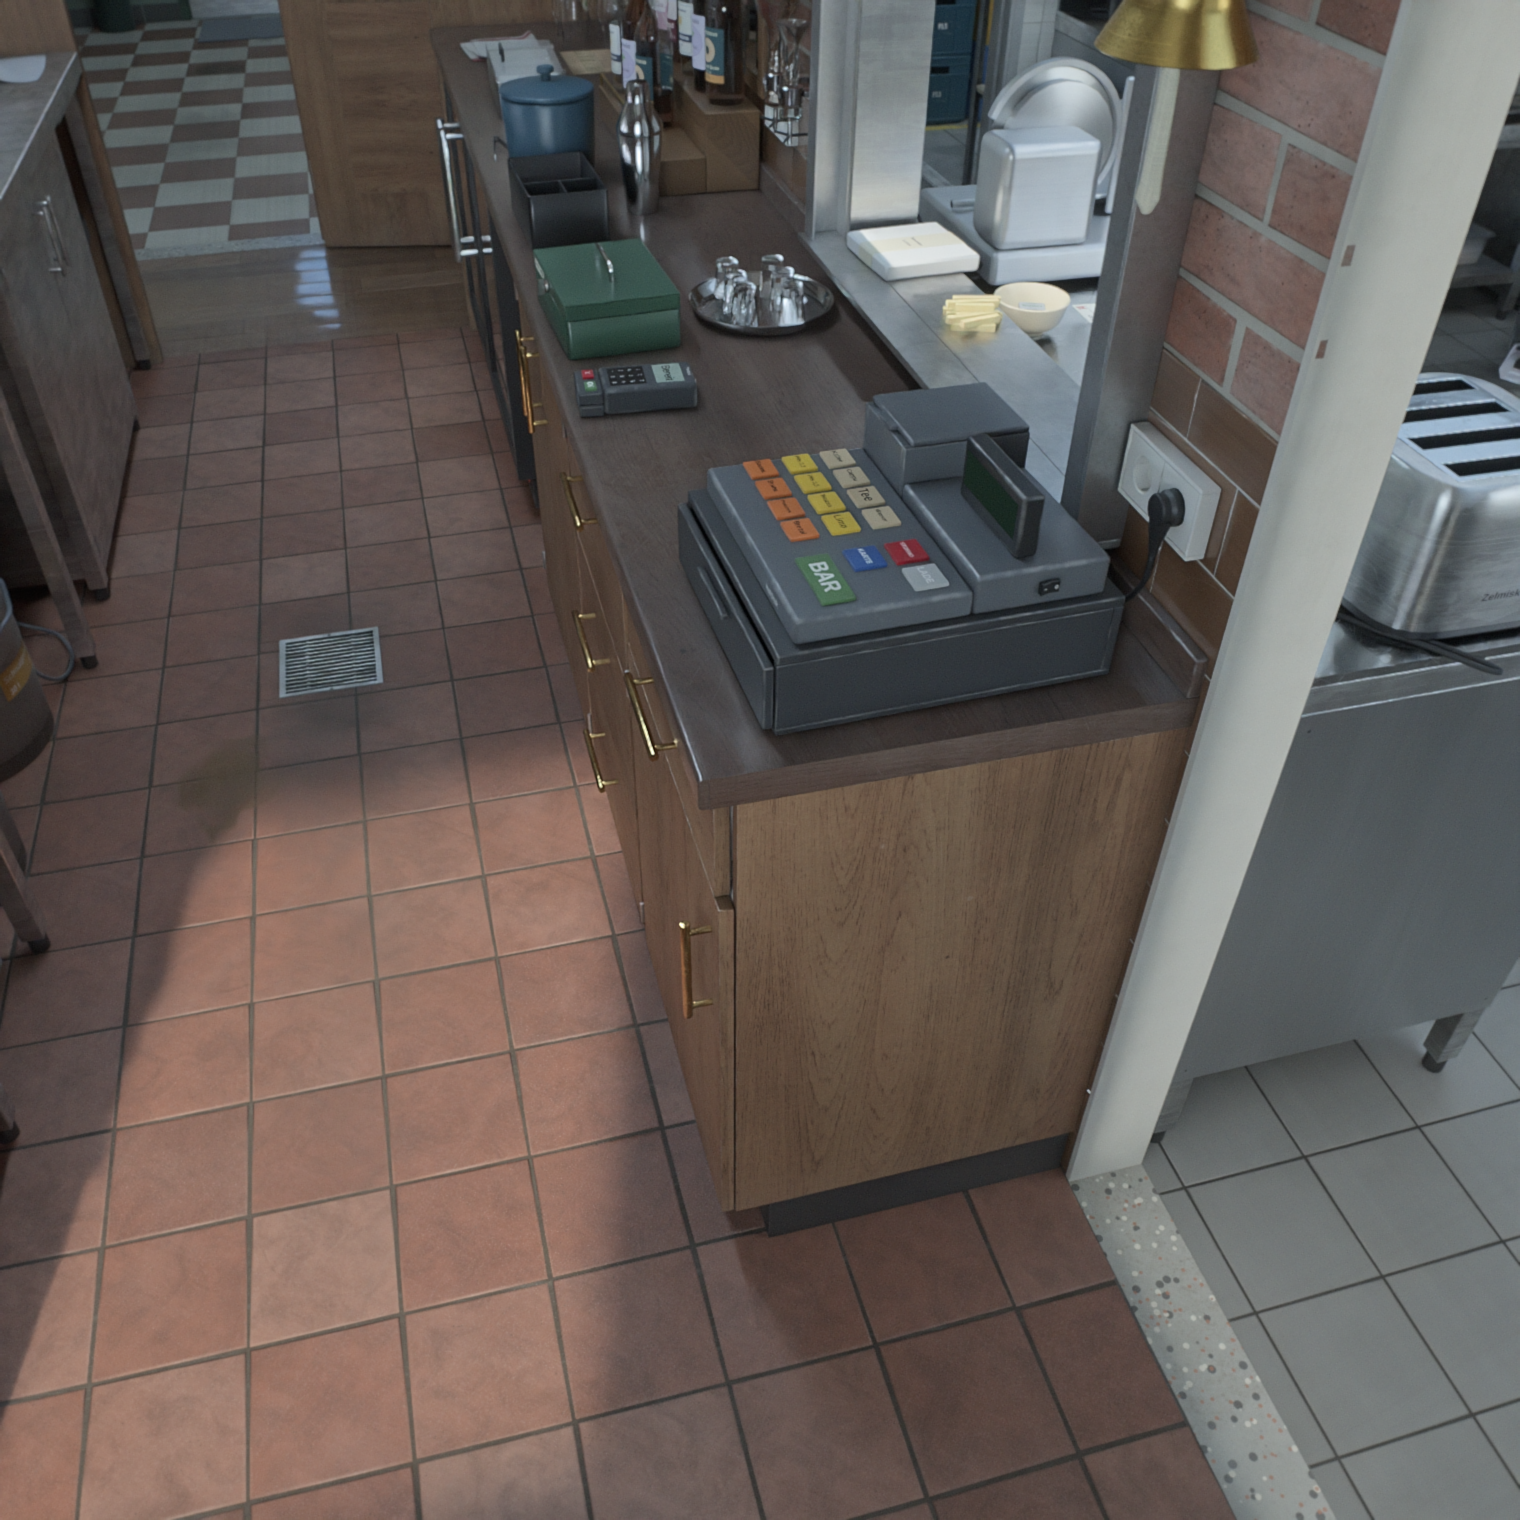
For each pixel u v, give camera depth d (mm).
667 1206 1963
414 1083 2122
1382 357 1174
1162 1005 1753
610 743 2252
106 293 3982
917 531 1416
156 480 3593
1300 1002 1885
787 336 2129
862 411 1930
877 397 1517
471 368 4141
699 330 2145
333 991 2262
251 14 7891
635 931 2375
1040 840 1507
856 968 1568
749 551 1401
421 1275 1875
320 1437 1703
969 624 1343
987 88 4225
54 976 2280
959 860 1492
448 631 3065
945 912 1544
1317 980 1859
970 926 1573
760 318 2174
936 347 1928
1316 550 1303
